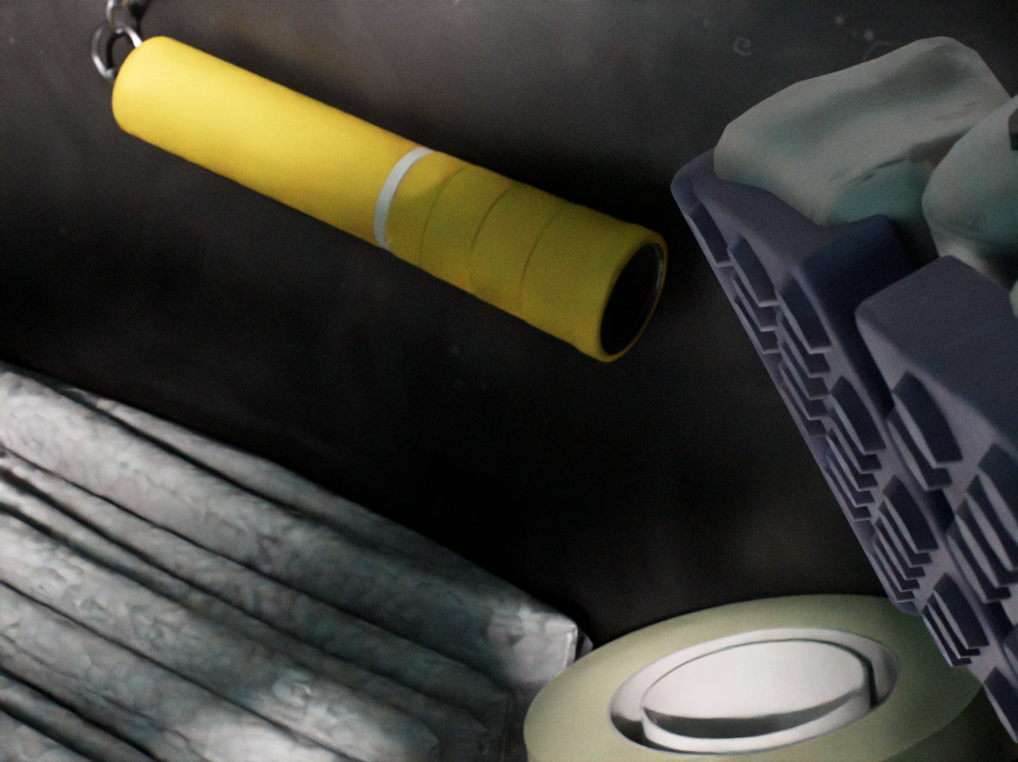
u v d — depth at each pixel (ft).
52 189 1.202
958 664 0.325
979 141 0.271
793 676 1.018
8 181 1.216
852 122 0.309
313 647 1.078
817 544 1.048
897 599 0.352
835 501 1.037
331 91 1.098
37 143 1.197
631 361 1.065
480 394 1.112
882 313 0.247
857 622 1.018
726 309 1.032
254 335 1.168
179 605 1.050
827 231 0.283
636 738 1.013
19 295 1.238
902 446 0.252
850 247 0.277
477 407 1.115
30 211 1.215
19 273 1.233
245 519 1.124
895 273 0.277
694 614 1.060
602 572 1.111
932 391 0.230
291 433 1.177
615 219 1.020
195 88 1.084
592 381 1.079
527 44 1.038
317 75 1.099
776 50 0.980
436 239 1.031
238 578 1.103
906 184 0.278
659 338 1.054
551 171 1.053
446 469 1.136
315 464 1.176
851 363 0.280
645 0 1.003
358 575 1.097
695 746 0.945
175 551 1.117
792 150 0.312
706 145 1.011
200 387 1.197
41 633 1.039
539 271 1.008
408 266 1.108
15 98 1.195
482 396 1.112
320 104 1.077
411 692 1.041
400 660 1.064
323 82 1.098
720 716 1.024
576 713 0.987
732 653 1.019
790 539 1.054
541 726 0.982
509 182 1.036
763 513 1.057
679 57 1.004
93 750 1.003
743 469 1.055
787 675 1.018
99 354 1.223
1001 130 0.271
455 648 1.080
